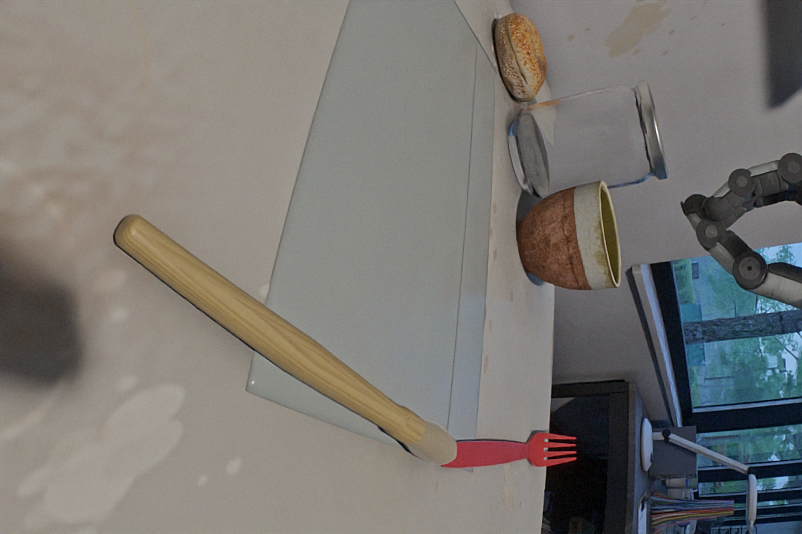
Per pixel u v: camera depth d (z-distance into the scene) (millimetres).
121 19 142
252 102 192
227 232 176
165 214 154
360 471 222
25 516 102
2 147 109
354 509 214
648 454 1478
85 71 131
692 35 550
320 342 210
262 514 171
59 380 118
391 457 243
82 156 130
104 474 124
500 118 452
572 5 555
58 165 123
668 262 1189
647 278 1101
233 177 181
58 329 120
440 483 280
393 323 259
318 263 215
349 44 255
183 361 154
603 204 452
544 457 446
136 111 147
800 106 592
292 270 201
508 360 391
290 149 209
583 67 631
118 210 139
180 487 145
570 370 1549
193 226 163
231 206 178
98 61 135
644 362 1426
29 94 116
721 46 552
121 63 142
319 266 216
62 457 114
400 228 276
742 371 27052
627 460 1383
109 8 138
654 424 1964
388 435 243
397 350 259
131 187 144
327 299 218
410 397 264
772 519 6427
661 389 1603
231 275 175
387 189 270
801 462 3042
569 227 399
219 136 176
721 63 573
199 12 171
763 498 4270
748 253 349
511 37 451
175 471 144
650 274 1193
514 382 397
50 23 121
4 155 110
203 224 167
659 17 540
